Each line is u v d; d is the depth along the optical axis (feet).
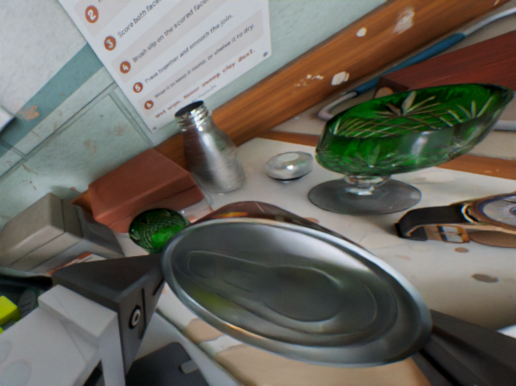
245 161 1.017
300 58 0.836
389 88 0.683
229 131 1.050
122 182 0.824
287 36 0.800
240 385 0.495
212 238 0.190
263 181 0.876
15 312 0.204
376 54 0.854
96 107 0.901
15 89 0.794
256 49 0.811
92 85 0.827
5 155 1.018
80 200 1.295
